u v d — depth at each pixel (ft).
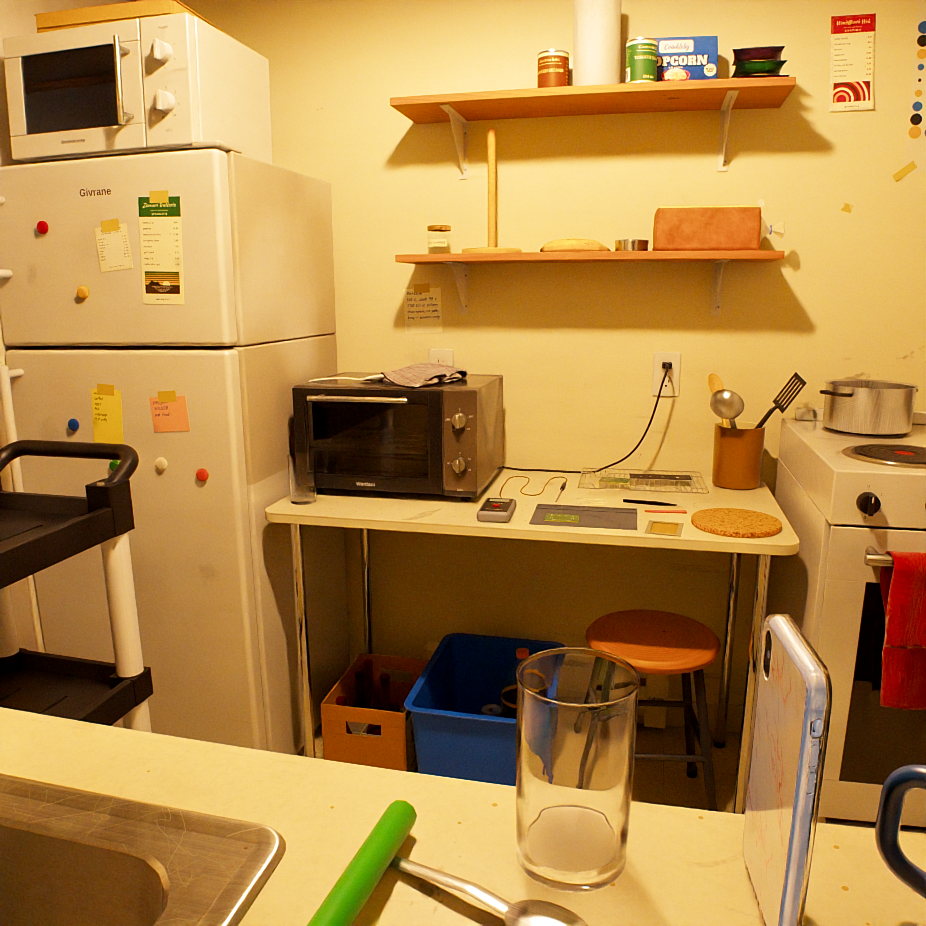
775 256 5.558
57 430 5.688
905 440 5.324
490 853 1.372
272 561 6.012
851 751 4.991
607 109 6.041
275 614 6.099
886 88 5.708
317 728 7.224
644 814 1.472
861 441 5.293
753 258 5.597
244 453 5.516
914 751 5.298
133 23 4.993
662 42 5.689
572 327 6.656
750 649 5.156
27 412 5.718
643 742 6.955
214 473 5.451
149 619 5.863
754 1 5.787
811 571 4.919
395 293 6.950
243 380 5.476
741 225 5.699
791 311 6.220
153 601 5.817
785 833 1.092
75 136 5.265
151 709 6.053
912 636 4.286
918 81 5.640
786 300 6.211
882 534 4.436
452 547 7.354
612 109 6.039
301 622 5.901
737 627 6.886
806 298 6.172
